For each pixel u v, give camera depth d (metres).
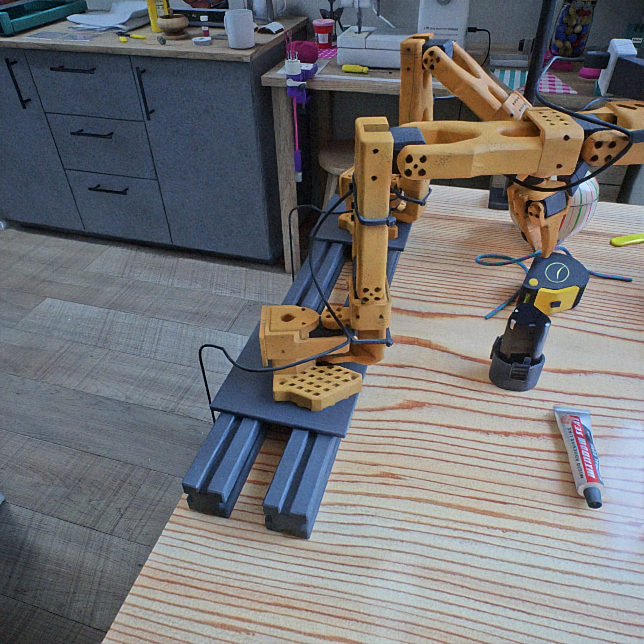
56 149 2.072
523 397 0.584
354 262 0.482
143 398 1.632
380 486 0.503
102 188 2.124
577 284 0.675
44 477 1.423
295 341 0.503
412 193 0.716
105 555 1.254
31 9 2.189
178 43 1.745
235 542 0.464
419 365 0.626
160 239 2.199
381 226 0.420
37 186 2.222
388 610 0.418
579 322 0.679
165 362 1.752
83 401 1.629
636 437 0.540
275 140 1.794
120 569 1.228
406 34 1.660
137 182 2.054
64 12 2.085
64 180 2.157
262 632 0.408
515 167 0.394
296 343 0.504
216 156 1.880
